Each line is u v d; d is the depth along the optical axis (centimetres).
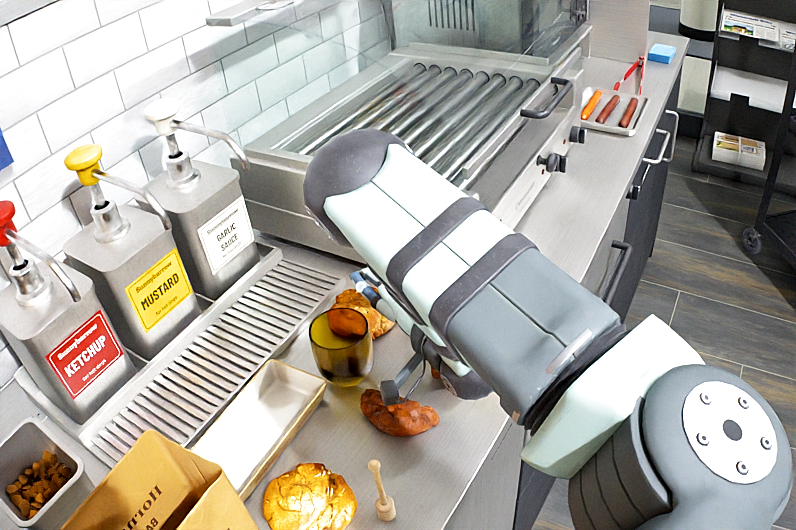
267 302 91.8
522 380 30.1
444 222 36.6
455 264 35.0
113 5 83.6
